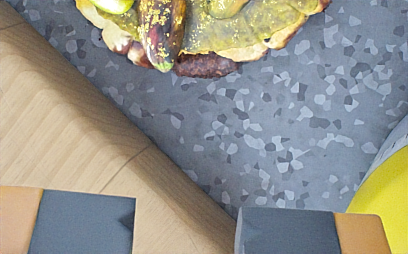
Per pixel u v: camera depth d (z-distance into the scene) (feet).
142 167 0.892
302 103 0.911
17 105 0.895
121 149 0.890
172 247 0.885
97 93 0.937
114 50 0.906
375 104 0.896
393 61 0.885
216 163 0.939
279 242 0.382
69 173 0.895
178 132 0.942
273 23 0.866
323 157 0.915
